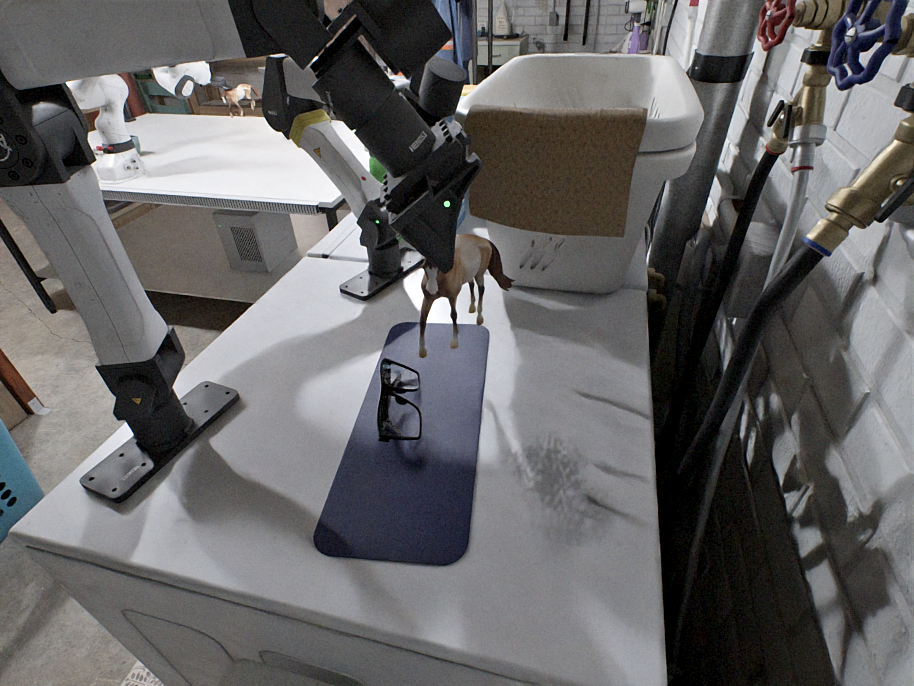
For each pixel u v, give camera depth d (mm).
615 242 819
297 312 893
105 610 637
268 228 2552
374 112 436
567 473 595
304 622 490
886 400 473
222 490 591
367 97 426
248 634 550
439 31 408
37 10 363
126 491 582
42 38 373
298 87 831
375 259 942
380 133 444
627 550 516
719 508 904
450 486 584
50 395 2242
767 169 611
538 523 544
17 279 3122
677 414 916
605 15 4797
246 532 546
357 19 413
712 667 830
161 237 3004
